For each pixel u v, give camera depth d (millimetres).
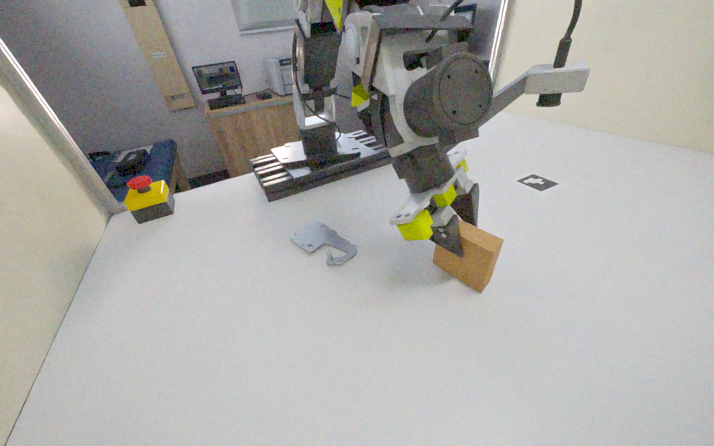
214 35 2063
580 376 243
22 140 409
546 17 705
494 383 246
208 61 2128
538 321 290
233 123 2011
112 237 514
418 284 347
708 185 453
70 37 1758
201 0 1933
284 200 561
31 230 364
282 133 2205
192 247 462
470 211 326
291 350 292
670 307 287
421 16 219
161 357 301
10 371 274
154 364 295
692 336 261
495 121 822
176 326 333
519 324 289
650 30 556
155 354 305
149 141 2230
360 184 583
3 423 252
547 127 739
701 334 262
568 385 239
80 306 377
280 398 254
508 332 283
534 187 503
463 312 308
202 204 584
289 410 245
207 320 335
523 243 387
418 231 256
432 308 316
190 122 2285
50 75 1805
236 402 256
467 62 198
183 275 407
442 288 338
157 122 2187
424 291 337
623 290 309
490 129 771
